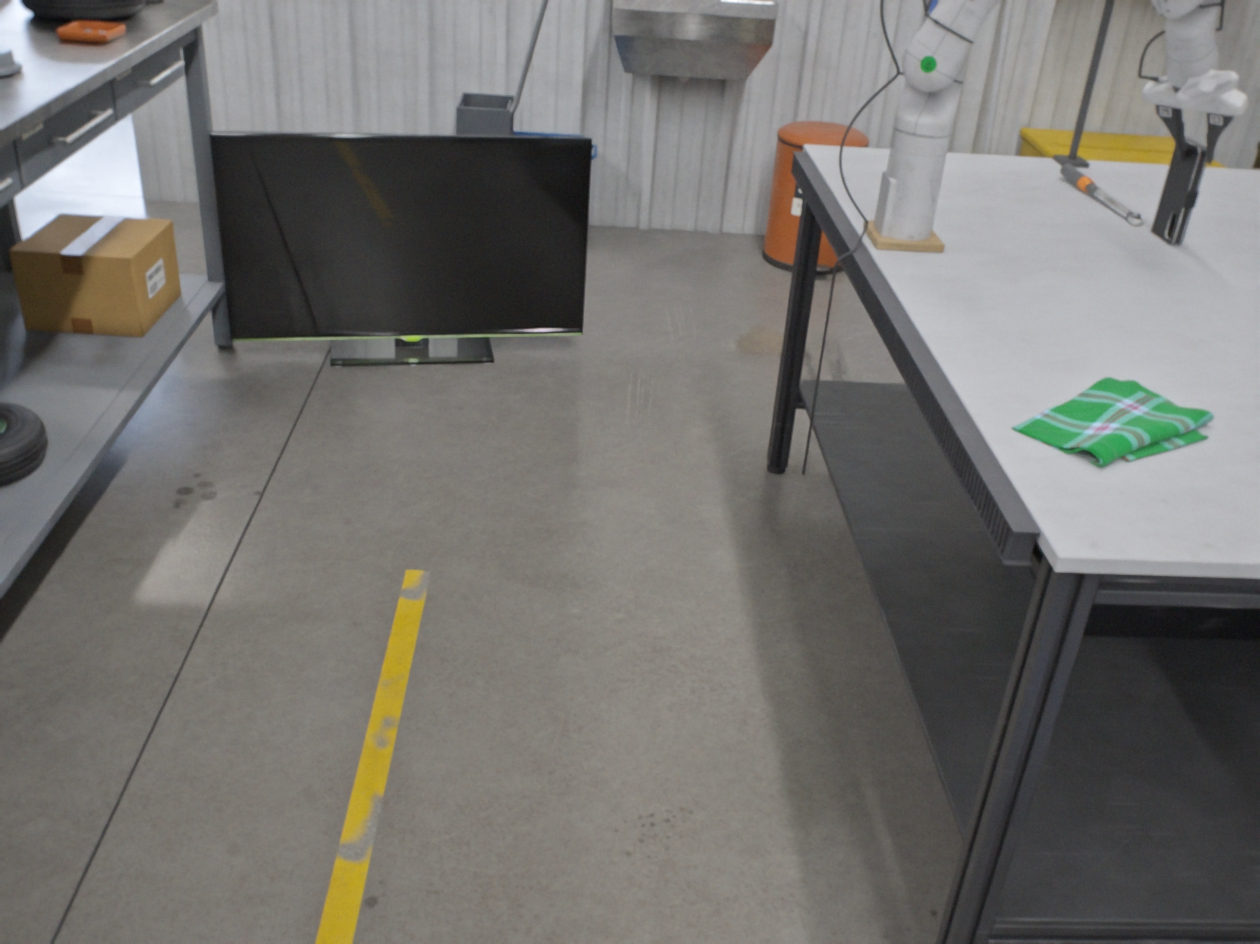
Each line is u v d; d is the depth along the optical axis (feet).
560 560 8.374
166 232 9.864
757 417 10.479
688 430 10.182
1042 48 13.726
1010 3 13.174
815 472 9.699
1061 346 5.608
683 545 8.642
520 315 11.184
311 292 10.691
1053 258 6.704
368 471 9.246
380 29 13.506
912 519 7.664
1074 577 4.152
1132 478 4.534
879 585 6.997
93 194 14.429
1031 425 4.834
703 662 7.506
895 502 7.835
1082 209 7.573
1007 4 13.188
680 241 14.362
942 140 6.404
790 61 13.791
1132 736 5.994
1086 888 5.126
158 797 6.246
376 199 10.395
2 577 6.696
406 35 13.544
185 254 12.928
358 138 10.101
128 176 15.113
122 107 8.092
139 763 6.445
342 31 13.442
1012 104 14.095
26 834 5.977
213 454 9.312
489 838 6.156
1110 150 13.357
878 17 13.579
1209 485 4.527
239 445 9.459
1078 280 6.416
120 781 6.324
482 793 6.423
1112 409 4.913
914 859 6.223
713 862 6.117
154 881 5.783
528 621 7.749
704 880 6.013
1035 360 5.445
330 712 6.888
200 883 5.791
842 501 7.801
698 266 13.659
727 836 6.275
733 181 14.462
